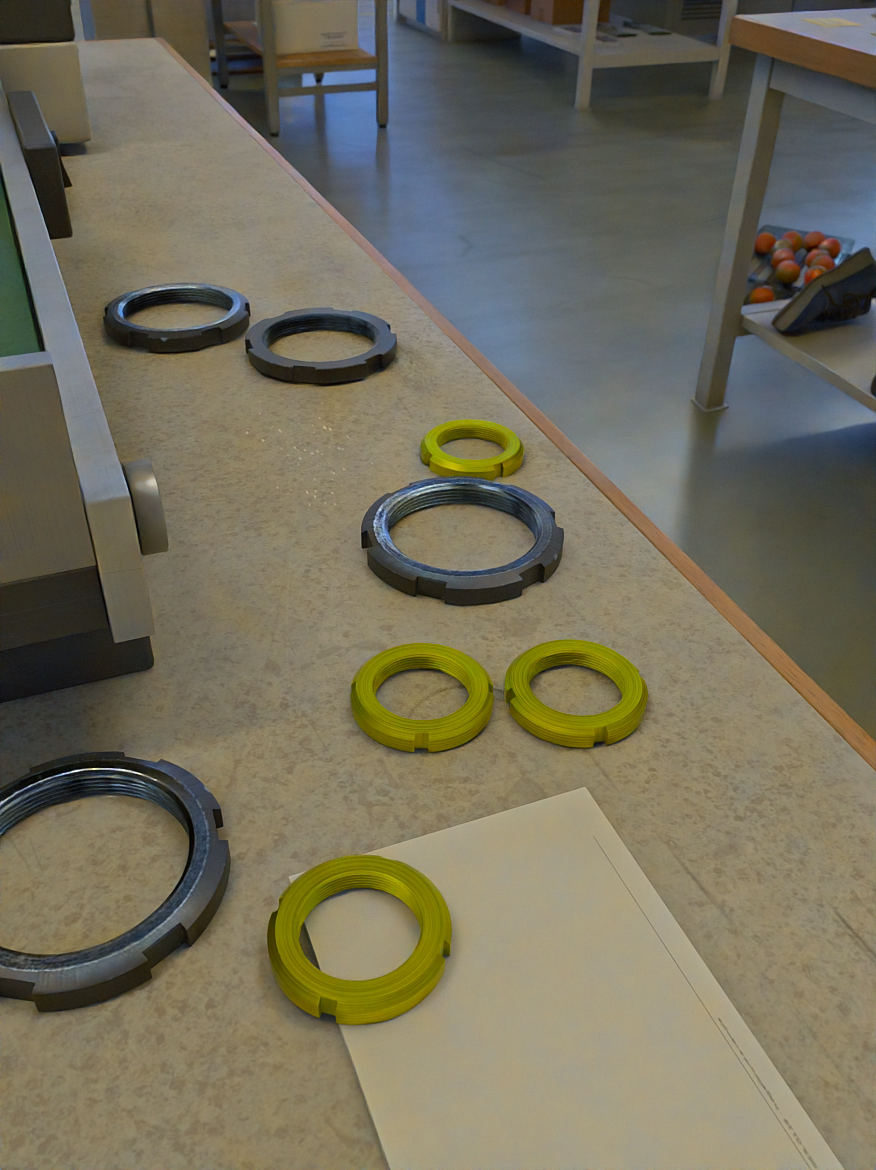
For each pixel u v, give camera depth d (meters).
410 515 0.545
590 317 2.677
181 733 0.415
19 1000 0.322
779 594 1.748
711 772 0.404
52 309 0.473
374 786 0.395
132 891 0.355
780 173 3.766
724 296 2.130
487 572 0.485
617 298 2.783
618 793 0.394
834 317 2.109
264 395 0.651
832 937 0.346
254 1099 0.299
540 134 4.146
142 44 1.556
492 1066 0.305
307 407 0.639
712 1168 0.283
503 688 0.440
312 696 0.434
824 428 2.220
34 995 0.314
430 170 3.713
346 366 0.658
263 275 0.814
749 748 0.415
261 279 0.807
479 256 3.020
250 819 0.381
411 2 5.928
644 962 0.333
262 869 0.363
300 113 4.348
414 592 0.487
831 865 0.369
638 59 4.459
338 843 0.373
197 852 0.354
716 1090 0.300
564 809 0.383
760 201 2.024
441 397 0.653
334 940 0.337
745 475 2.058
